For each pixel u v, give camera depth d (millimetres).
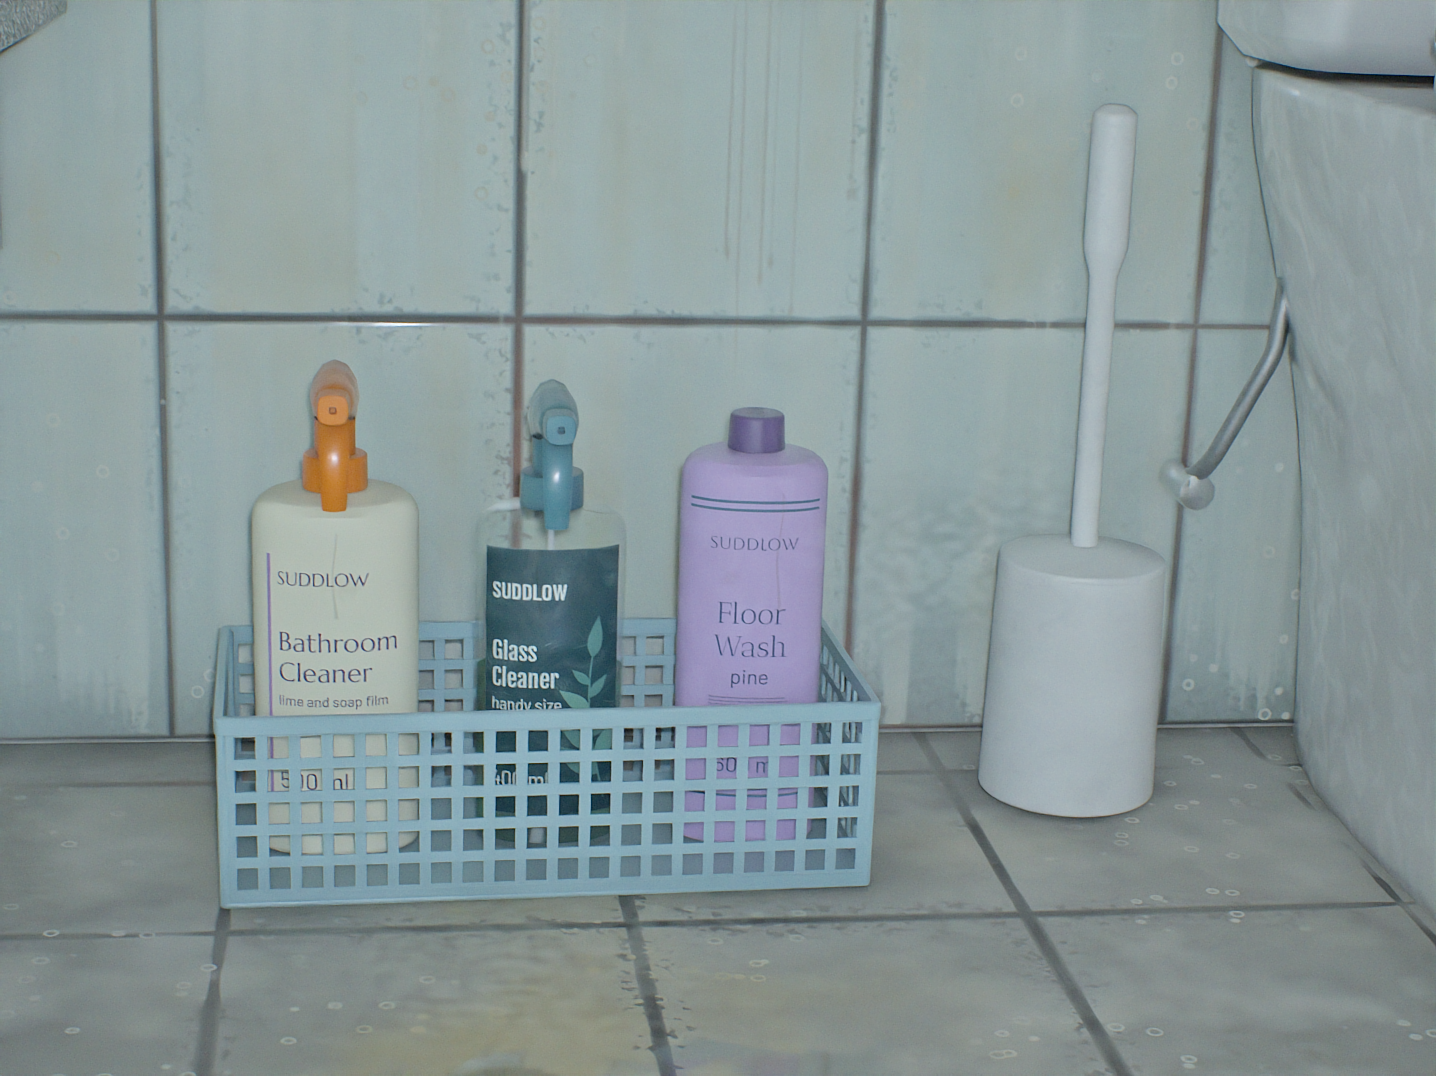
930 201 1428
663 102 1392
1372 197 1166
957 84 1411
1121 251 1337
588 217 1405
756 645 1290
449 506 1440
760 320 1434
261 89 1361
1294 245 1312
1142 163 1438
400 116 1375
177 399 1402
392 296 1402
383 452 1426
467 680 1372
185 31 1347
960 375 1459
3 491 1403
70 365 1389
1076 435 1479
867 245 1430
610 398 1435
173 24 1346
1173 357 1473
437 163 1385
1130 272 1455
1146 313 1463
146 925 1215
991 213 1435
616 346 1427
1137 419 1481
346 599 1250
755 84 1396
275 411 1411
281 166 1374
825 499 1285
